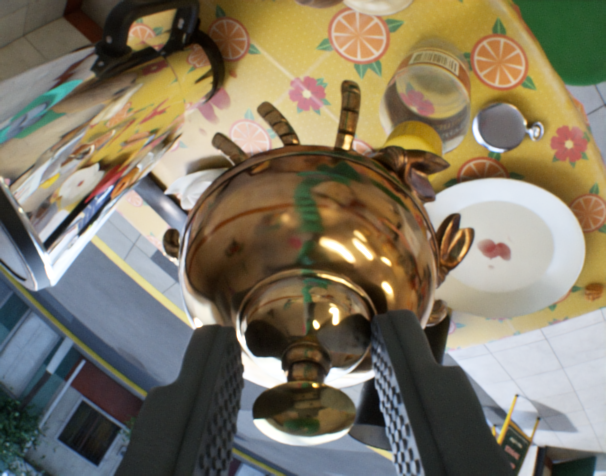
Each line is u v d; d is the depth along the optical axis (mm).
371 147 381
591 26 365
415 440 53
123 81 242
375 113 352
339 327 91
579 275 361
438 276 135
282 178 100
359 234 96
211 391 70
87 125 214
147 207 637
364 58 315
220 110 425
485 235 385
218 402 70
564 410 1807
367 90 337
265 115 124
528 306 409
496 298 435
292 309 91
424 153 122
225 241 101
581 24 373
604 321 1234
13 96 178
